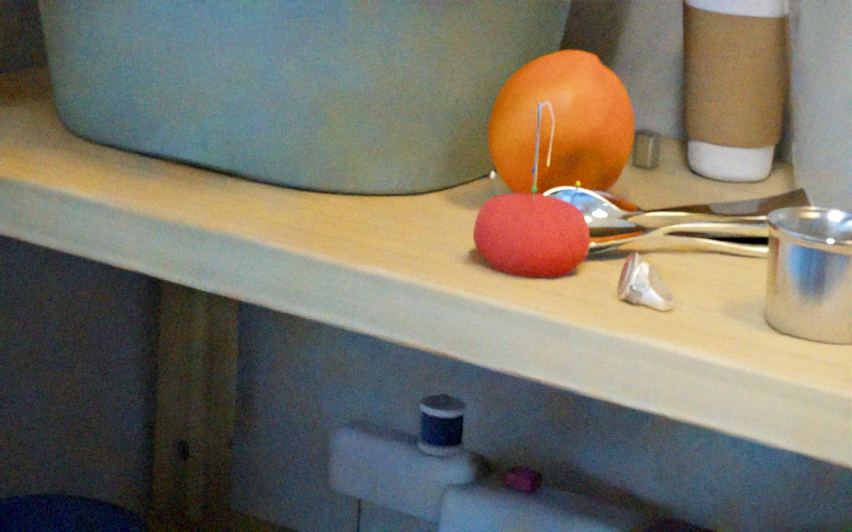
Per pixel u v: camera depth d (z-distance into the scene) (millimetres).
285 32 1139
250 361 1577
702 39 1248
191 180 1165
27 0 1411
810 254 983
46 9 1225
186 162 1192
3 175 1150
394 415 1521
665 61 1390
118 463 1551
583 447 1450
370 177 1159
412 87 1149
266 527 1535
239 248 1079
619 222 1104
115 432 1543
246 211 1116
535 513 1349
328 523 1559
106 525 1340
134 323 1544
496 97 1206
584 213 1109
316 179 1159
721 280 1071
